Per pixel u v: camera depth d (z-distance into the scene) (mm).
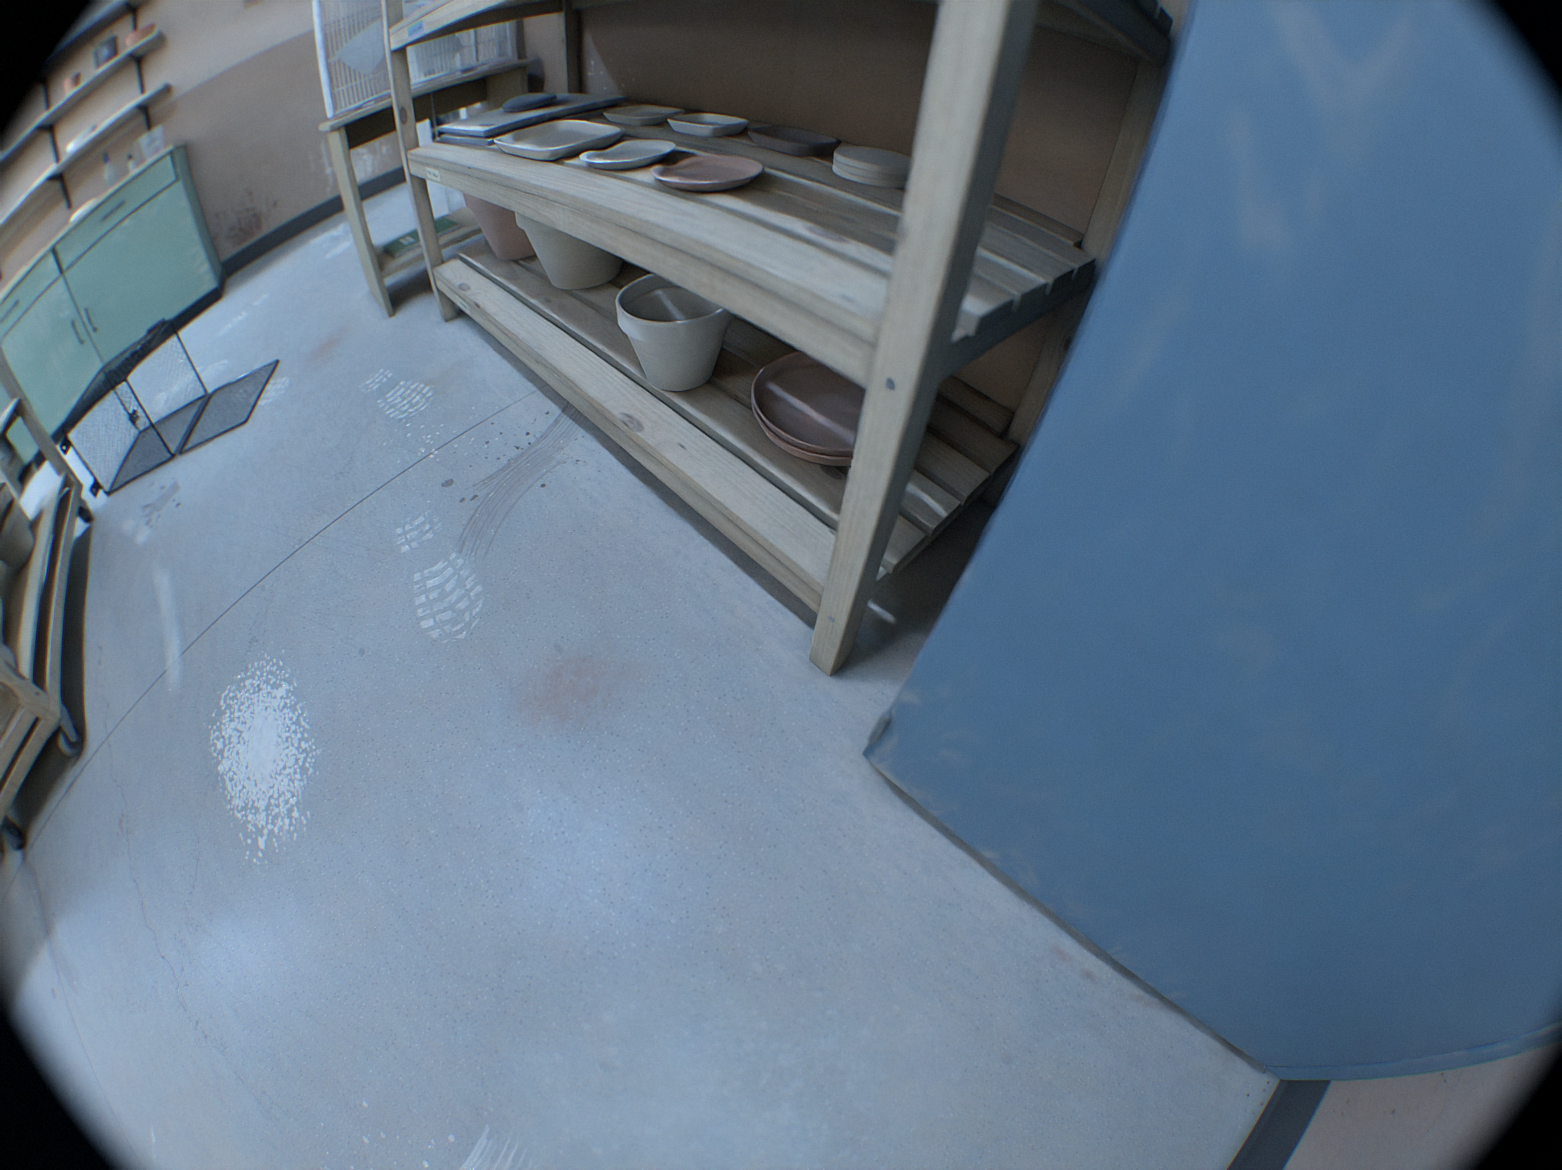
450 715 641
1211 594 199
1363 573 137
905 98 602
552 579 774
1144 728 268
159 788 458
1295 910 226
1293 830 210
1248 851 243
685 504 871
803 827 614
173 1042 224
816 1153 383
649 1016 470
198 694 569
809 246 429
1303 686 178
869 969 521
